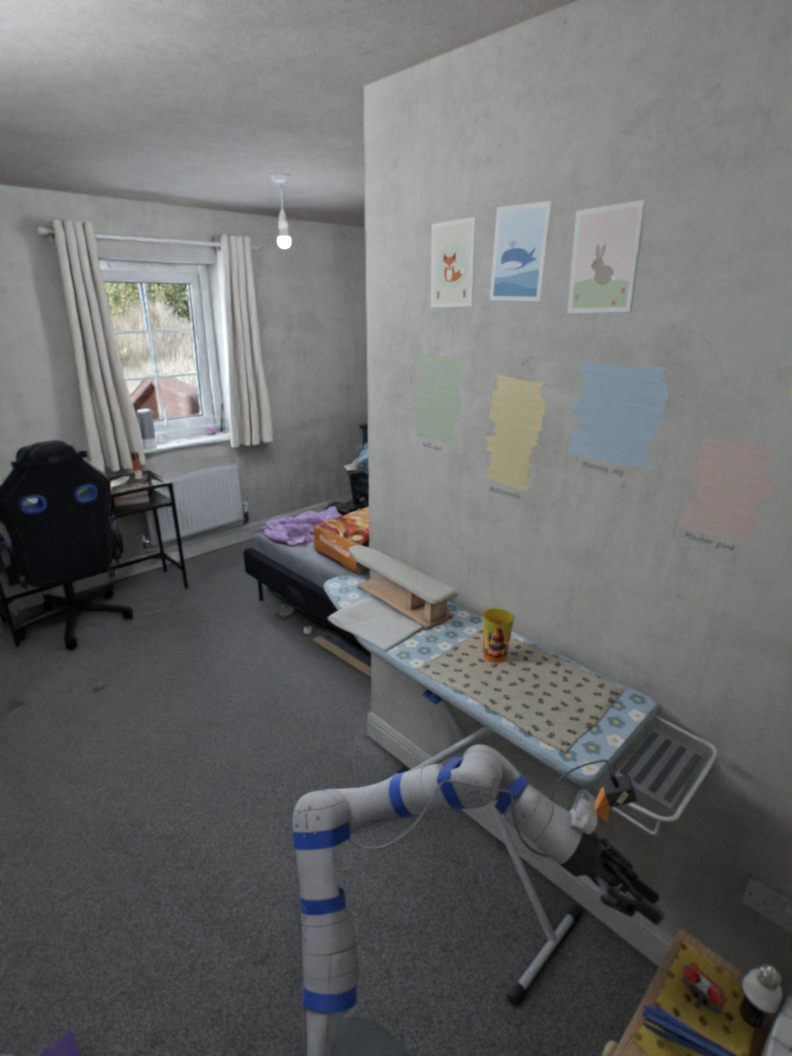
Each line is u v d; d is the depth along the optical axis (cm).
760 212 97.6
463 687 136.3
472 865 185.7
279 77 147.3
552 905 173.3
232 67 141.0
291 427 442.6
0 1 110.3
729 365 107.2
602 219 116.9
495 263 137.9
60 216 300.5
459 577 176.7
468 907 172.7
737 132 97.0
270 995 150.7
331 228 417.6
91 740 238.7
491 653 144.8
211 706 258.9
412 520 185.9
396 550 196.3
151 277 358.0
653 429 120.7
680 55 100.0
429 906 173.0
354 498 372.4
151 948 161.7
